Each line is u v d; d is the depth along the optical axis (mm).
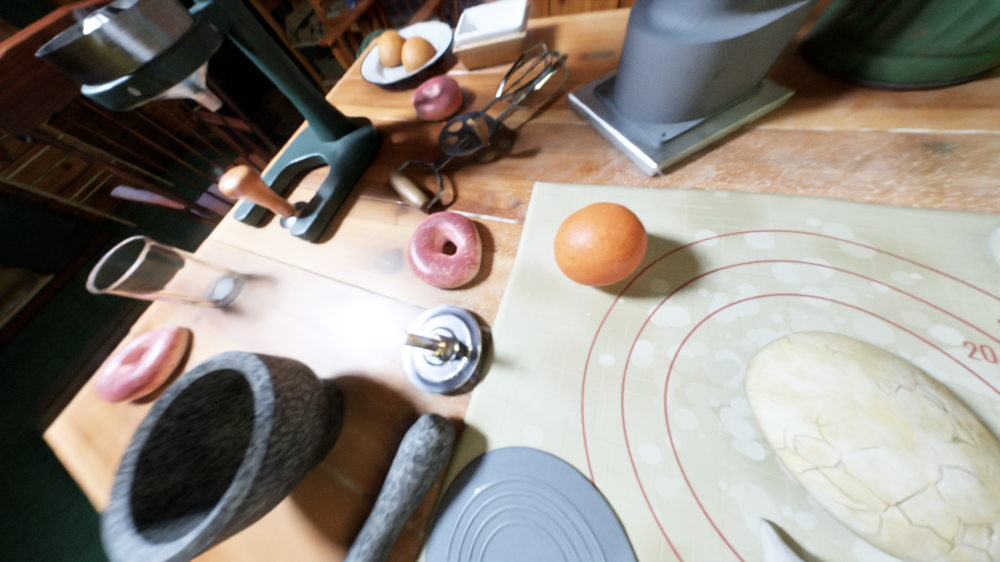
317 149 378
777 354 154
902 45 216
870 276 181
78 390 1561
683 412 173
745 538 143
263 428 148
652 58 217
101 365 1608
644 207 243
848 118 236
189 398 182
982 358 151
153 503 157
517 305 231
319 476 209
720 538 145
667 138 247
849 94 246
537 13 1263
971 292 165
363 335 255
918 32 208
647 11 223
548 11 1242
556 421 187
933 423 120
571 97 313
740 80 226
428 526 178
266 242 351
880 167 211
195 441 187
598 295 218
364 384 233
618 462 169
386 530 160
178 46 203
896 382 130
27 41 579
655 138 253
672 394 178
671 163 251
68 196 2234
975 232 178
